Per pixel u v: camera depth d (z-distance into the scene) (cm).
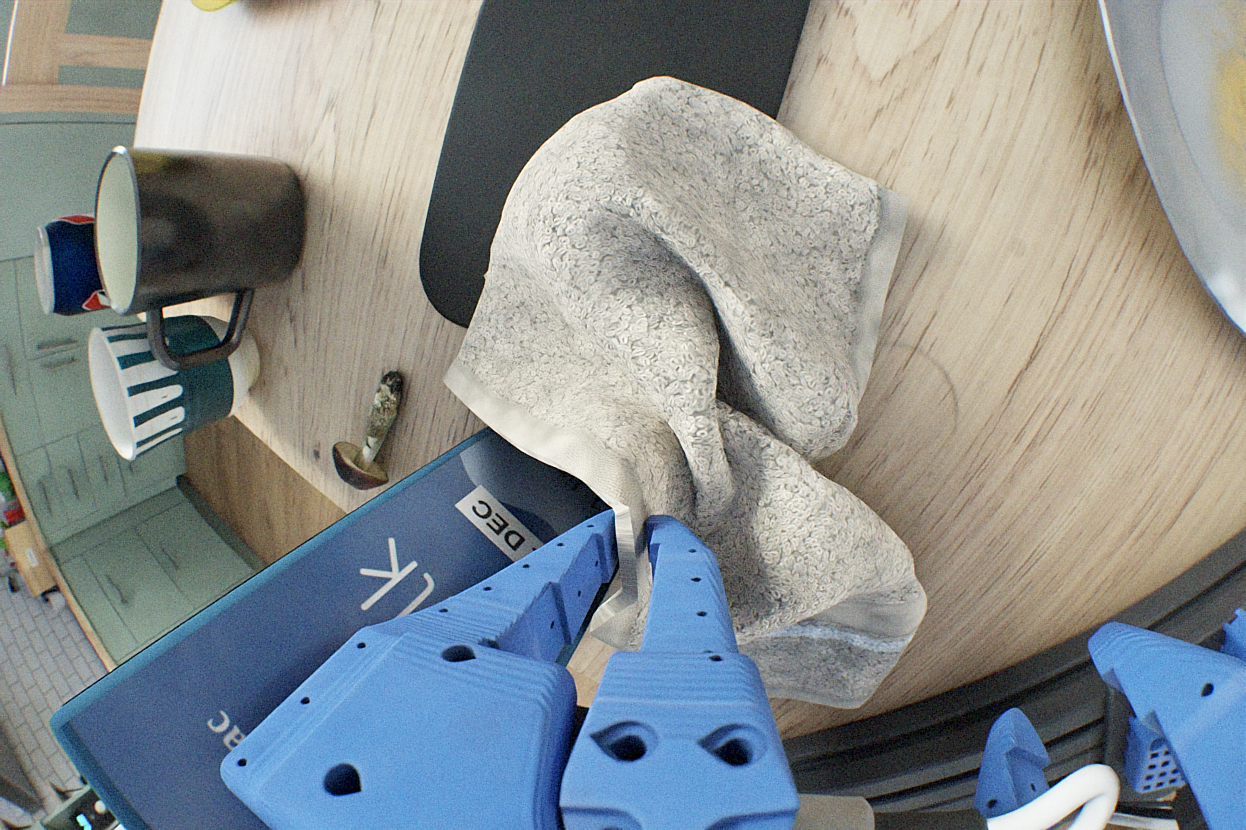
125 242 17.5
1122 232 8.9
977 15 8.8
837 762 17.6
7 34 46.4
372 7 16.7
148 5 80.0
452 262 18.9
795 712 20.0
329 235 21.6
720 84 13.0
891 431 14.8
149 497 180.4
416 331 21.2
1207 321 7.7
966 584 14.9
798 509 11.1
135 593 141.0
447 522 12.7
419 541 11.6
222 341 21.9
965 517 14.3
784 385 10.8
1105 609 12.1
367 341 22.6
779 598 11.2
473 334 17.5
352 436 25.3
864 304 13.5
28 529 128.2
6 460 101.1
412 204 19.2
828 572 11.0
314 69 18.9
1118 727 8.9
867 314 13.6
